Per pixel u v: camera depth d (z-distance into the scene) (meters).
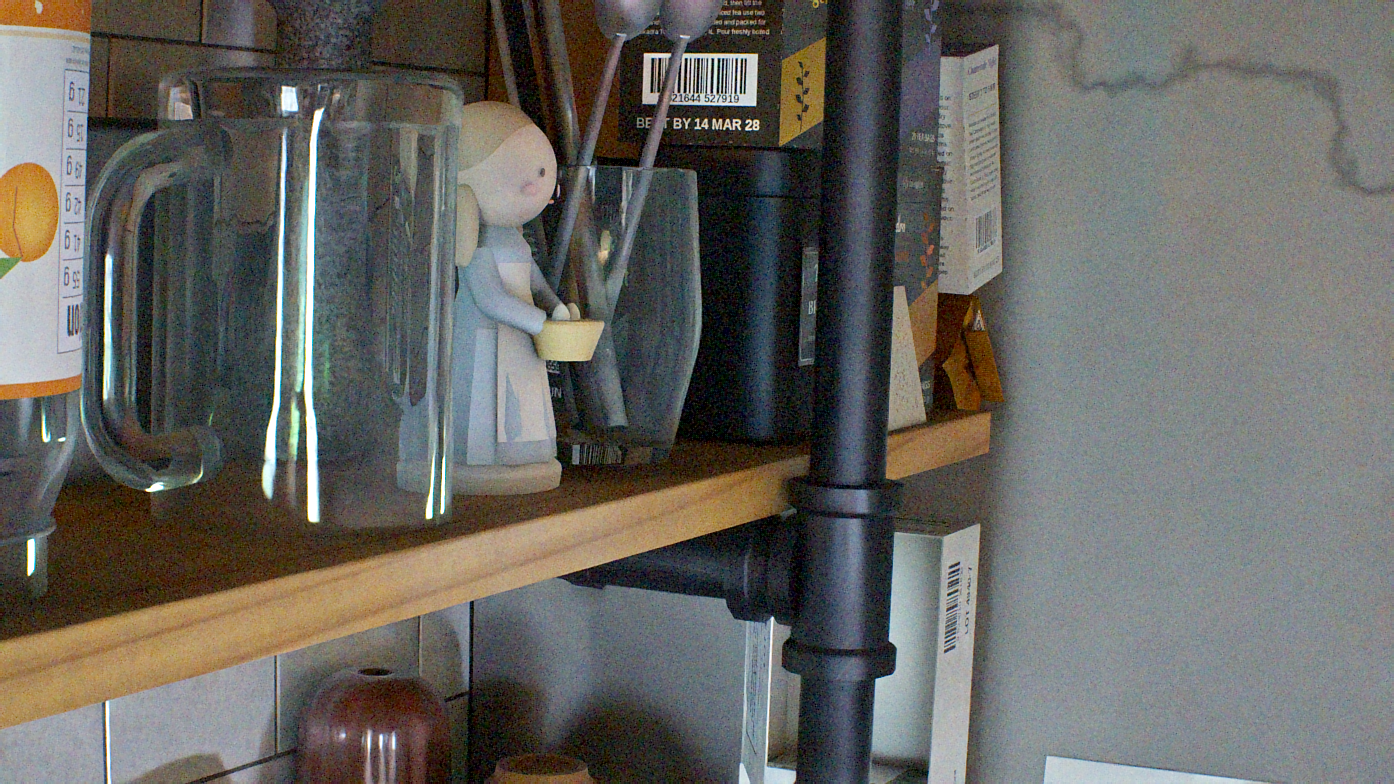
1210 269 1.014
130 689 0.483
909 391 0.929
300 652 1.060
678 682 1.151
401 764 1.009
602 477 0.737
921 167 0.956
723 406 0.845
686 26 0.714
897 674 1.044
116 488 0.668
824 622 0.785
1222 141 1.006
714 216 0.841
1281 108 0.993
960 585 1.003
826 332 0.782
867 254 0.775
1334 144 0.983
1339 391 0.990
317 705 1.018
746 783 1.027
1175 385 1.025
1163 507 1.031
